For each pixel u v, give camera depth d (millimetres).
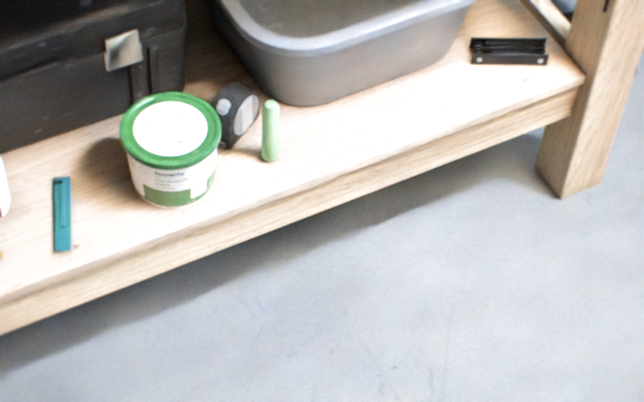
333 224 1980
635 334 1886
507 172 2055
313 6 1895
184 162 1596
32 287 1600
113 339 1843
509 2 1923
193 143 1617
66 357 1823
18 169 1698
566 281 1935
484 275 1935
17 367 1811
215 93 1792
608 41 1778
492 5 1918
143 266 1688
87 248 1629
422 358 1846
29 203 1666
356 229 1976
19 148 1717
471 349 1858
